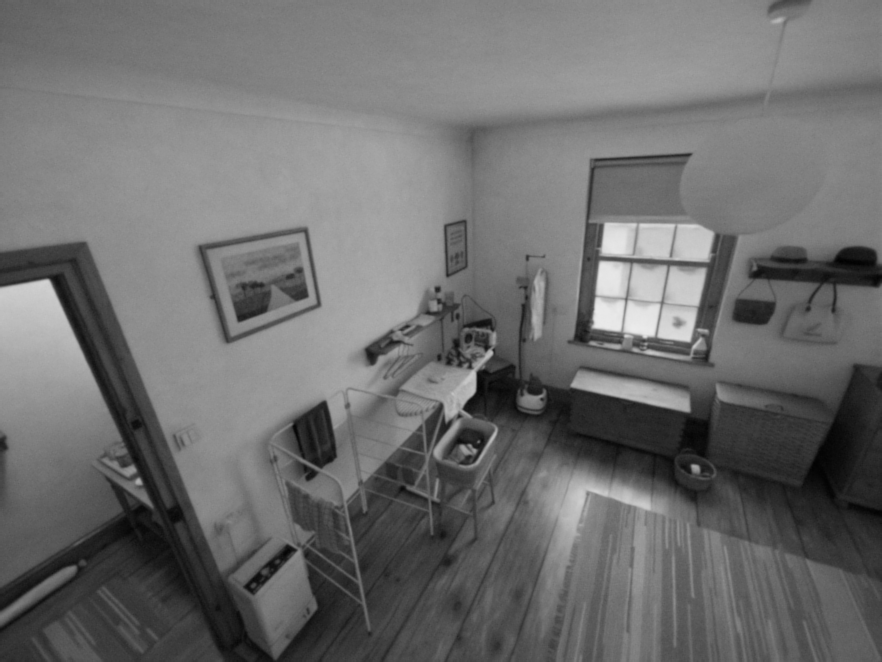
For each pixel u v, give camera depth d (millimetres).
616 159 2975
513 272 3689
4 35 937
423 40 1097
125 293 1355
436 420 3628
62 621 2127
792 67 1608
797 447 2690
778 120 984
